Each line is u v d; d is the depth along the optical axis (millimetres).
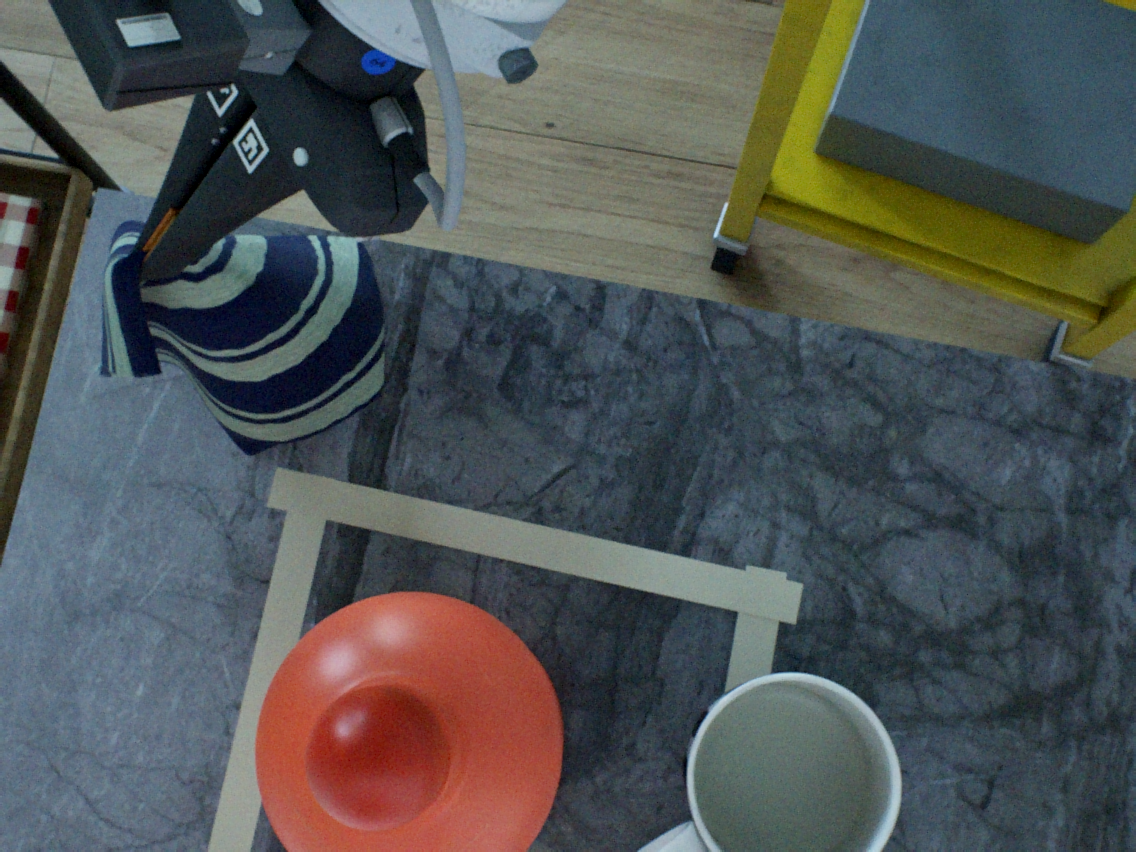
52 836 741
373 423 772
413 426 771
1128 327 1409
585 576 755
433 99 1707
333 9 469
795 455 762
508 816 547
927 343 770
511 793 545
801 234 1666
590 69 1707
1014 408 763
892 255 1455
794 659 745
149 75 445
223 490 768
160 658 755
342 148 500
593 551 757
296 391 708
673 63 1705
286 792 547
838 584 750
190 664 754
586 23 1717
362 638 555
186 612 758
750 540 755
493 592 755
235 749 746
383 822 475
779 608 749
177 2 452
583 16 1718
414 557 759
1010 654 742
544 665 748
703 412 767
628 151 1689
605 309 778
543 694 570
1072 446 759
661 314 777
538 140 1694
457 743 525
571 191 1683
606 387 771
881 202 1443
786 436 764
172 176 569
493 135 1697
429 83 1710
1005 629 744
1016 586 747
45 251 1481
